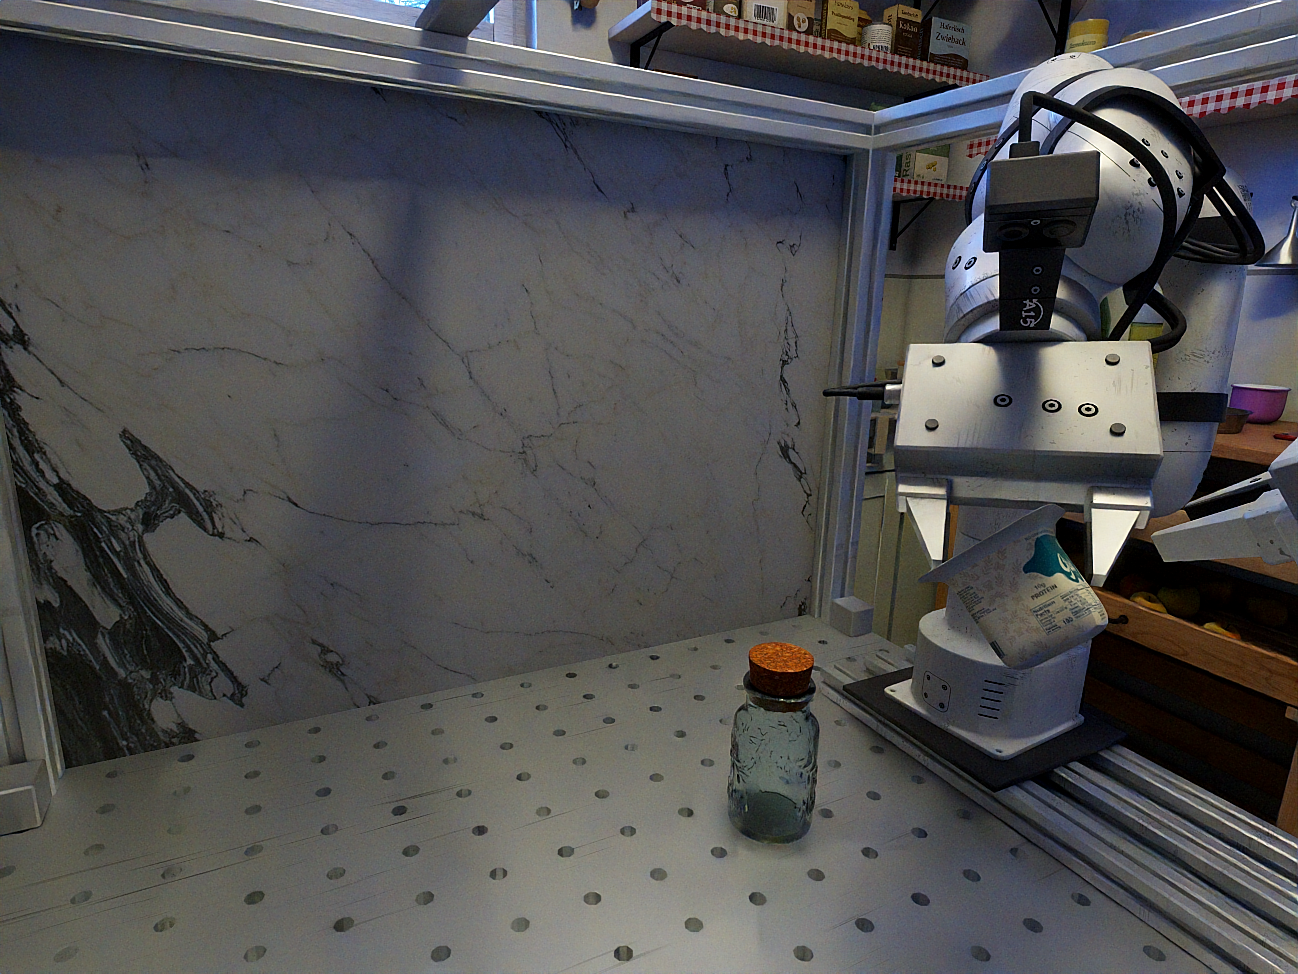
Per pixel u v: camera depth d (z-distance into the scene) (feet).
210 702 2.245
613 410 2.643
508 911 1.667
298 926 1.612
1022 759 2.078
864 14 6.491
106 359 1.943
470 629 2.579
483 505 2.501
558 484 2.609
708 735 2.361
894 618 6.028
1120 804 1.932
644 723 2.418
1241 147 5.007
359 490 2.307
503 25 5.506
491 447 2.469
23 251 1.821
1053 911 1.711
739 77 6.282
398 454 2.337
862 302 2.884
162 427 2.033
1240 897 1.701
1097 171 0.996
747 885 1.761
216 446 2.103
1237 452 3.932
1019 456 1.132
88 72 1.802
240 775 2.103
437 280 2.275
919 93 6.921
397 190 2.169
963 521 2.179
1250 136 4.958
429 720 2.399
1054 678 2.132
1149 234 1.206
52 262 1.850
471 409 2.411
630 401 2.666
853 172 2.833
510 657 2.673
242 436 2.127
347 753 2.217
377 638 2.436
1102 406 1.132
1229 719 5.355
